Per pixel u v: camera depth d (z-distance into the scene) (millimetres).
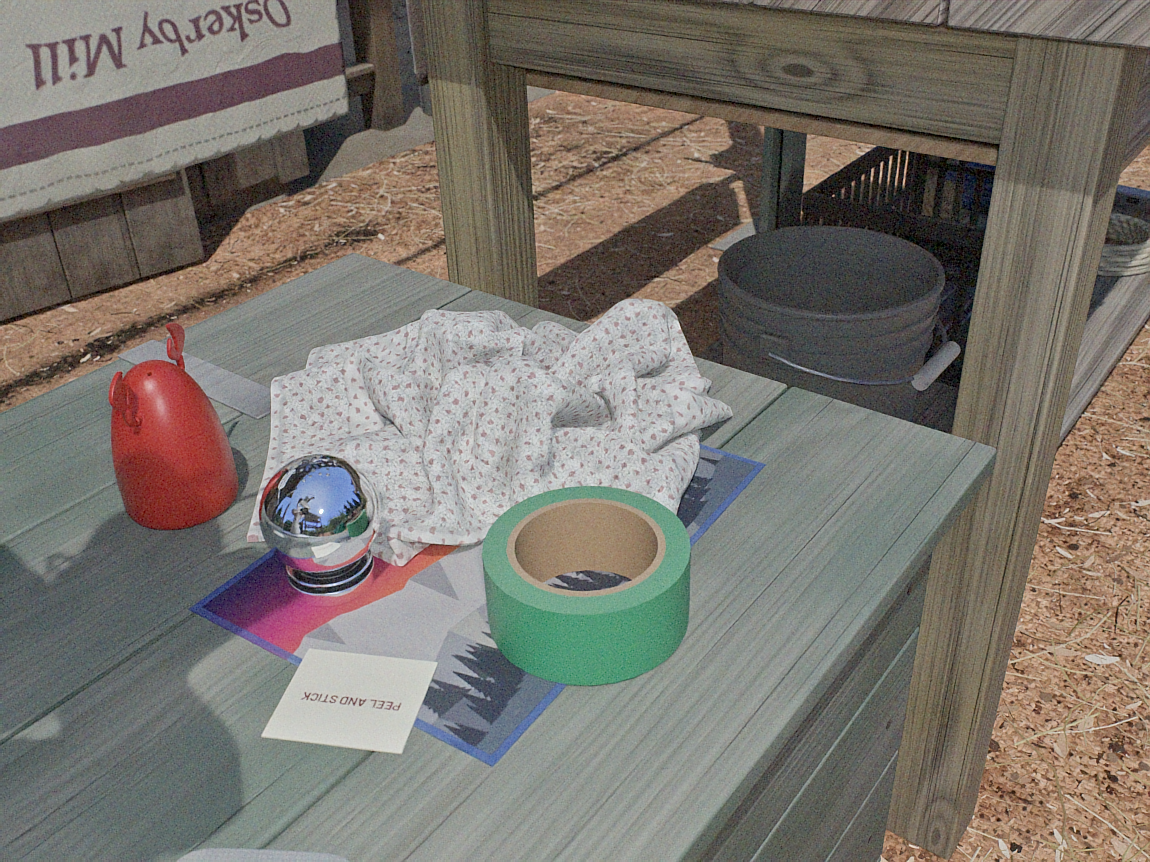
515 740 543
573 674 568
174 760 540
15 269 2273
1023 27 707
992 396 888
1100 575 1519
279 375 866
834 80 867
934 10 735
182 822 509
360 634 611
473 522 679
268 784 526
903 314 1154
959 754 1075
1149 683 1346
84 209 2317
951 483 713
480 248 1167
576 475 696
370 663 589
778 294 1369
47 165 1093
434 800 515
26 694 582
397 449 705
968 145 885
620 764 529
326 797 518
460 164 1131
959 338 1439
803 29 864
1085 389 1452
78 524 708
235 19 1207
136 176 1168
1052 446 928
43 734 558
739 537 673
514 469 677
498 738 544
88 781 531
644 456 682
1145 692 1335
